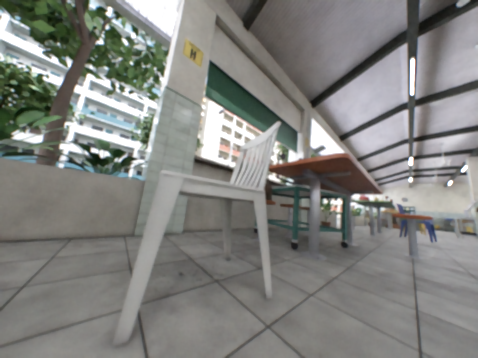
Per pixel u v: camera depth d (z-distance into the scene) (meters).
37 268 0.621
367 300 0.632
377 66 3.304
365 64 3.127
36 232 0.939
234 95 2.283
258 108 2.652
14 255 0.713
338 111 4.413
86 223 1.087
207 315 0.457
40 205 0.955
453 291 0.807
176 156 1.523
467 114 4.574
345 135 5.413
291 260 1.048
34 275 0.571
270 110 2.904
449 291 0.802
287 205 1.932
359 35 2.739
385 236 3.302
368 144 6.336
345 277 0.848
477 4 2.195
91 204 1.109
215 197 0.928
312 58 3.008
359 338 0.428
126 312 0.354
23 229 0.908
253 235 1.841
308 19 2.459
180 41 1.623
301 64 3.090
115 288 0.542
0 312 0.394
